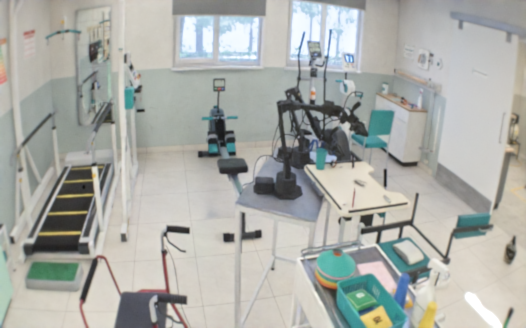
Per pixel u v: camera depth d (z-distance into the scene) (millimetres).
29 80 3531
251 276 2998
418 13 5165
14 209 3058
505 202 4466
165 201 4003
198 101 5234
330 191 2010
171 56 4908
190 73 5069
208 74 5152
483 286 2840
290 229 3690
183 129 5296
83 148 4894
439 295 2788
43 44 3957
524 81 6265
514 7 3171
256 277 2991
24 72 3344
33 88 3690
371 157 5681
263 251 3327
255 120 5585
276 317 2590
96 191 3080
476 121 4072
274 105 5598
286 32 5284
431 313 1141
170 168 4803
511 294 2680
